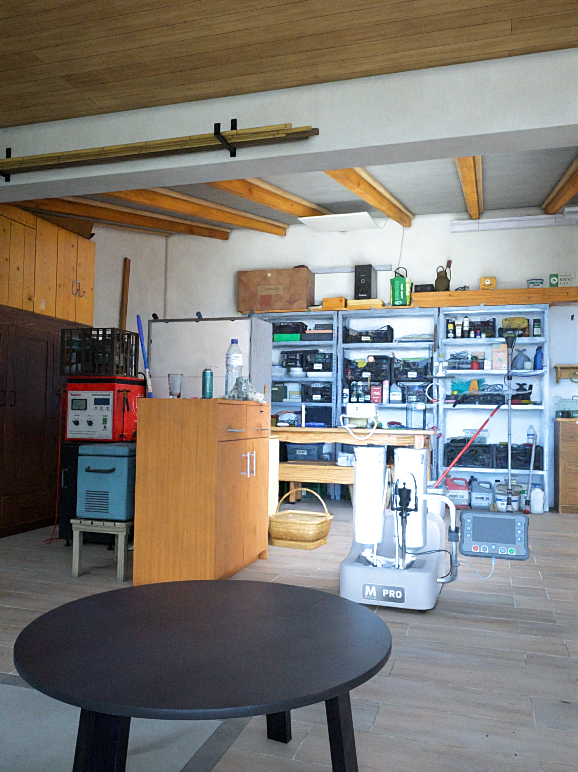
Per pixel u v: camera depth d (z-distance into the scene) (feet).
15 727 5.756
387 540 10.450
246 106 10.313
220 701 3.434
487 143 9.516
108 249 21.429
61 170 11.311
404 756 5.378
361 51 9.065
